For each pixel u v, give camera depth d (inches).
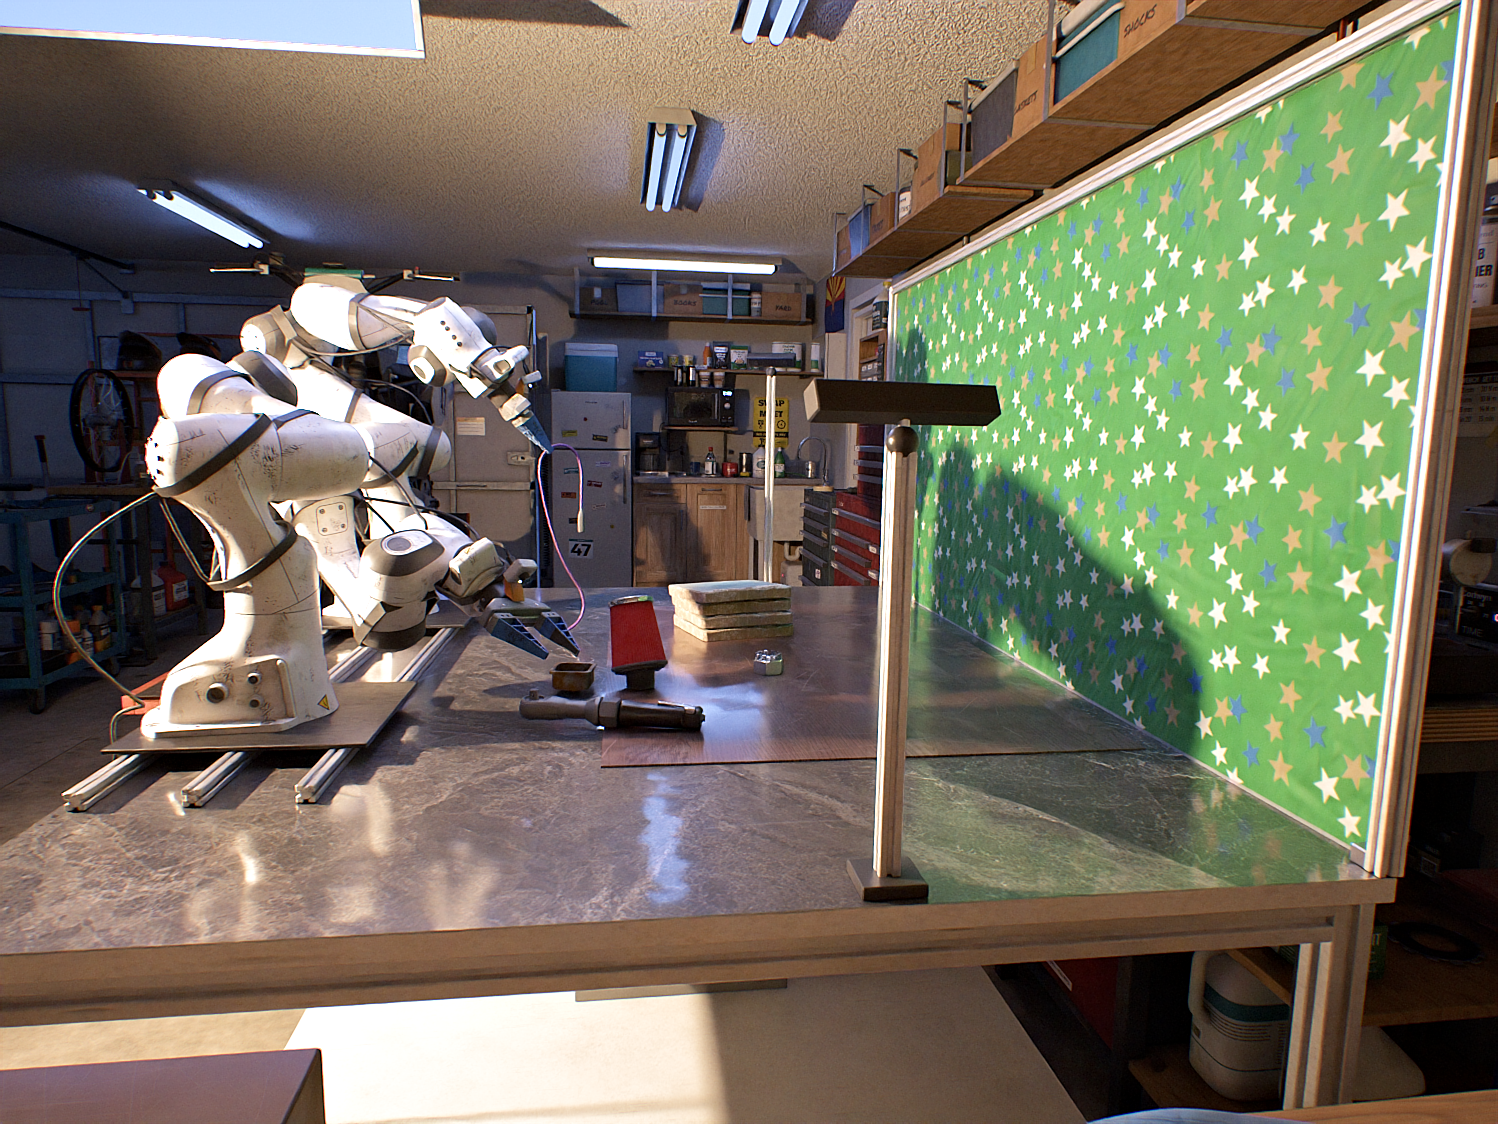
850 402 30.10
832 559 181.22
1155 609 50.76
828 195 181.76
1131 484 53.09
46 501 176.98
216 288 265.85
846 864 35.27
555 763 45.58
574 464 263.23
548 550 287.94
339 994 30.36
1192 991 60.96
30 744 143.00
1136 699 52.67
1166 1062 63.97
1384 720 34.53
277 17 84.44
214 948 29.20
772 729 51.05
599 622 79.99
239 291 266.81
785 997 65.78
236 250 247.49
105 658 175.89
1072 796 42.41
